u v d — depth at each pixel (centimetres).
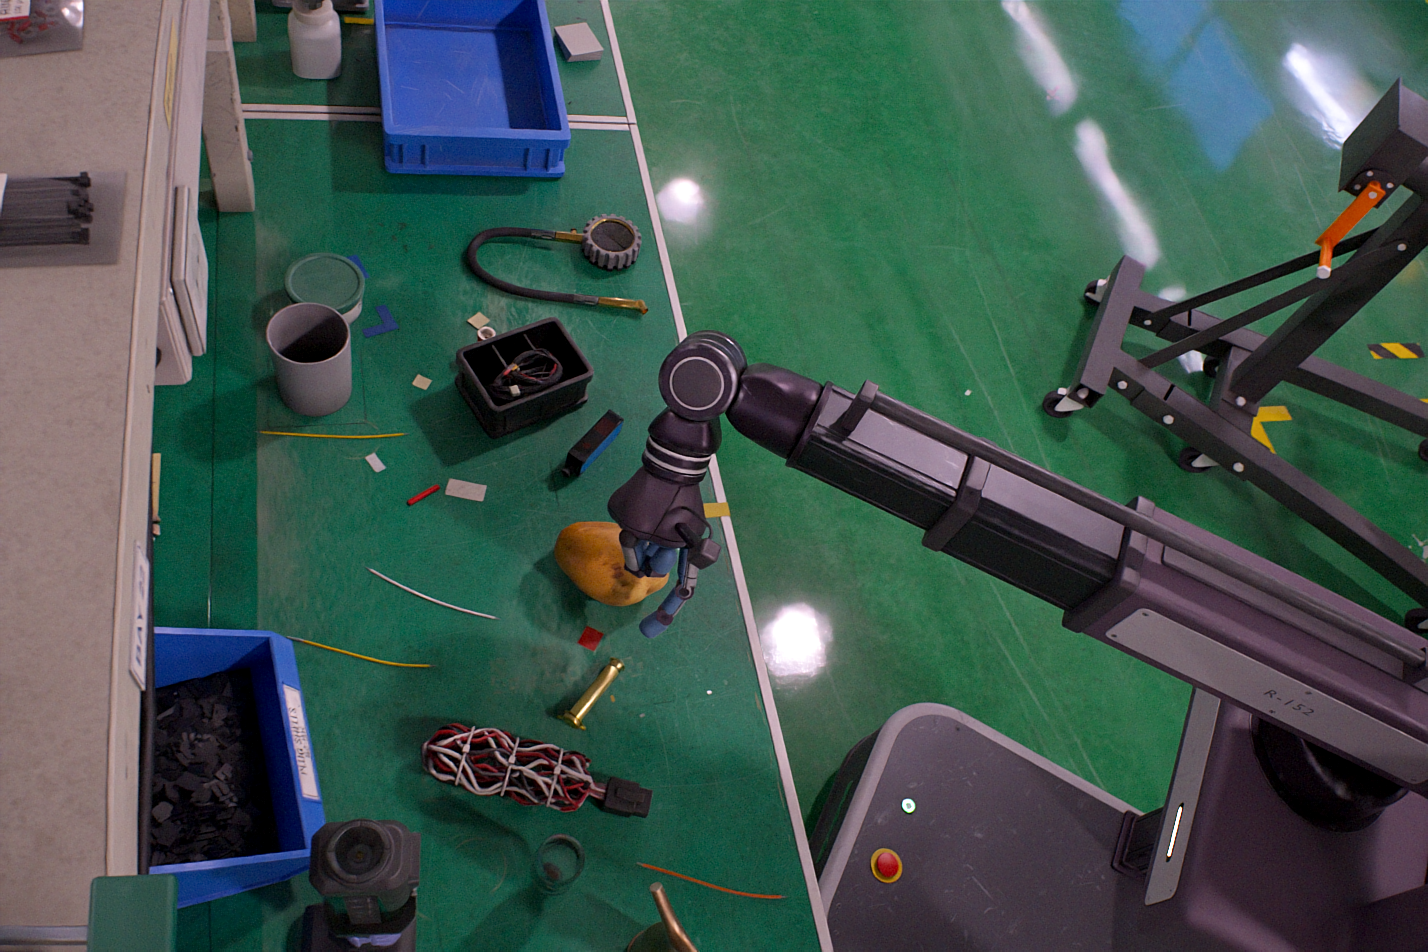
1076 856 166.2
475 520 112.7
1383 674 87.5
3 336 55.9
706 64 282.3
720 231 253.0
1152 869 98.9
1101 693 211.5
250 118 134.2
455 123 140.1
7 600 49.2
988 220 275.2
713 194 258.7
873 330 247.5
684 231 250.5
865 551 216.3
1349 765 94.6
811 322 244.7
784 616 204.8
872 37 303.7
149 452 59.7
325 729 98.9
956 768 169.3
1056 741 204.0
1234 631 86.4
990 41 315.2
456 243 131.1
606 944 94.8
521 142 132.6
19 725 46.6
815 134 277.7
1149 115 313.8
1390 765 90.8
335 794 96.2
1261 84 337.2
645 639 110.0
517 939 93.5
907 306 253.7
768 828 103.0
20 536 50.8
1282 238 298.3
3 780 45.3
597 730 104.2
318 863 61.9
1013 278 266.3
